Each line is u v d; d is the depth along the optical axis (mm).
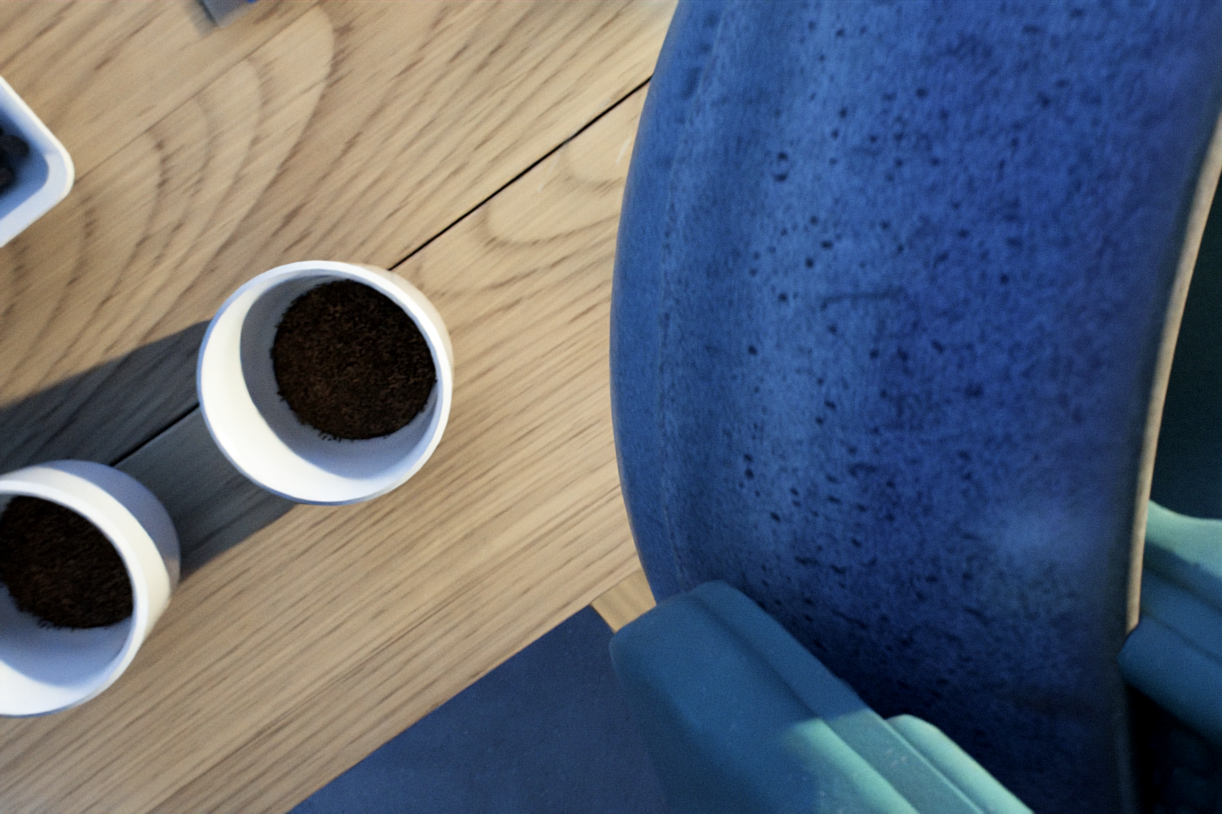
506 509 466
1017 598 80
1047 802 89
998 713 85
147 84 431
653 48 430
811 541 89
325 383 433
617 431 106
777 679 81
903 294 79
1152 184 72
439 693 482
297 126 434
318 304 427
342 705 482
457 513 466
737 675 82
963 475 79
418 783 1498
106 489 416
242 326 401
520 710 1480
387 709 483
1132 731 82
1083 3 75
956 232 77
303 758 487
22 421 456
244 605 473
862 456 83
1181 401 177
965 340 77
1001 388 76
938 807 71
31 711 409
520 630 477
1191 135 71
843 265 83
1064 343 74
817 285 84
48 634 451
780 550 92
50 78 430
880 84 82
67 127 434
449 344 418
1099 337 73
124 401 455
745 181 90
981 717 87
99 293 446
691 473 98
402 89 432
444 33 428
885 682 91
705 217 93
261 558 469
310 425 437
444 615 475
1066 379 74
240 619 474
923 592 84
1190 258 71
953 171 77
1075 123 74
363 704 482
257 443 406
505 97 433
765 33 91
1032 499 77
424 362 434
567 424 459
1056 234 74
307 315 430
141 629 405
